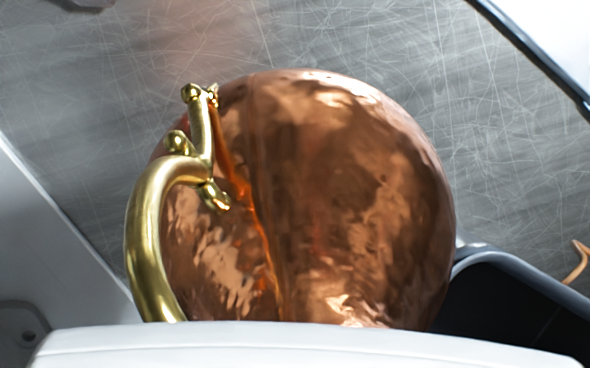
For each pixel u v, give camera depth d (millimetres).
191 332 111
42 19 626
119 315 702
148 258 248
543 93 717
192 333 111
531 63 706
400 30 677
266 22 656
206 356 106
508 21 680
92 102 652
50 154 659
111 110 657
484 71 701
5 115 644
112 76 648
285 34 662
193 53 654
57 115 650
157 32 644
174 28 645
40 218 664
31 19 625
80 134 658
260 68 667
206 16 647
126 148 668
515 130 723
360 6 665
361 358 107
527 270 601
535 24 683
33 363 107
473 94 706
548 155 736
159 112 664
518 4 676
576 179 749
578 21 690
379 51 680
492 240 753
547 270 773
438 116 707
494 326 778
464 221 742
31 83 639
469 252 602
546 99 719
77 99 649
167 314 241
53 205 663
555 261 772
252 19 654
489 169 730
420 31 681
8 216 659
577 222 763
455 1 678
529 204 748
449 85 700
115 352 107
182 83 660
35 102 644
